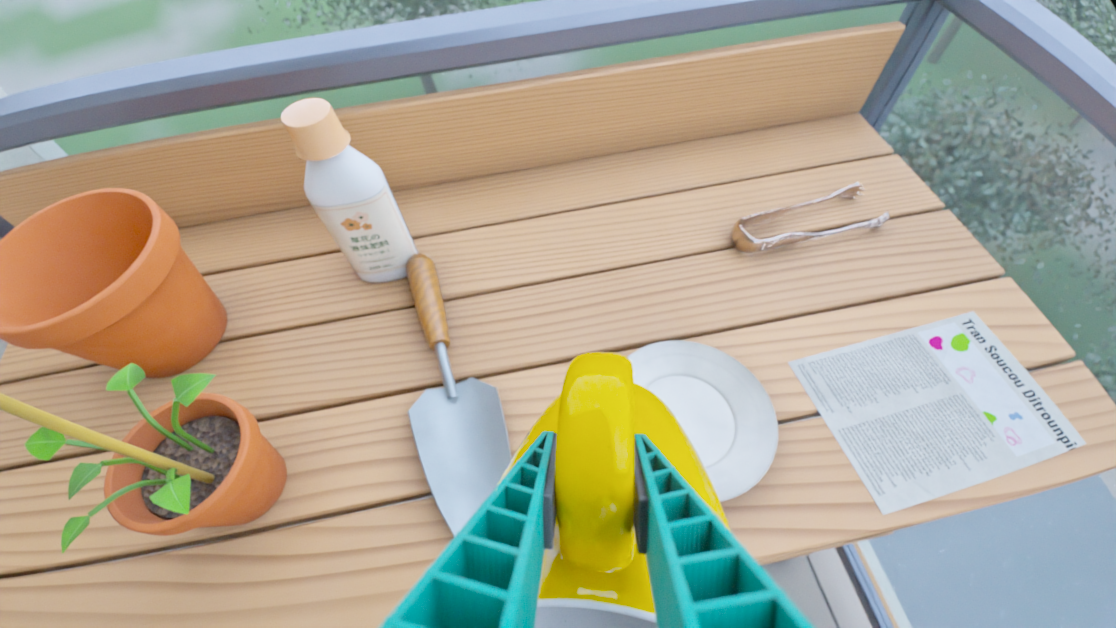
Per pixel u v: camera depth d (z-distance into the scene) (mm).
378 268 437
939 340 388
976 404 357
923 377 372
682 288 432
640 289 435
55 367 426
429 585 68
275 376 407
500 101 459
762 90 504
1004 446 339
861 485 331
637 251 460
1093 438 337
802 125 549
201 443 298
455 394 379
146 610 314
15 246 353
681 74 471
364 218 384
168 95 414
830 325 402
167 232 351
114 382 285
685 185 506
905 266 431
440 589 68
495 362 402
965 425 349
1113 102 335
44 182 439
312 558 327
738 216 477
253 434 302
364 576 319
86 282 398
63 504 357
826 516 322
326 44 425
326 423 381
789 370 382
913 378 372
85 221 380
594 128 505
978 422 350
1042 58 382
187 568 328
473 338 416
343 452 367
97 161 433
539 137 502
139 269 325
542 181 523
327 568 323
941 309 405
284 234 501
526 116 478
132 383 286
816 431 354
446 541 327
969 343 385
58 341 313
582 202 501
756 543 316
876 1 461
